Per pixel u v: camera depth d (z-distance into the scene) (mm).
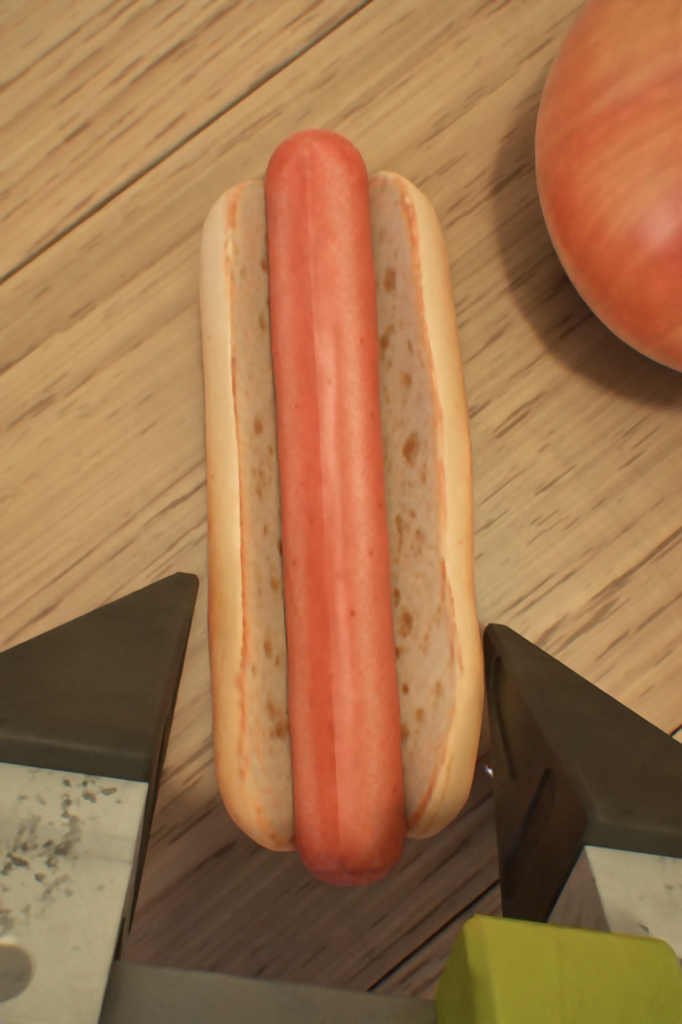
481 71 198
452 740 152
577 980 89
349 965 183
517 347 193
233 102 198
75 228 194
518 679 147
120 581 188
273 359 164
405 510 169
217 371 162
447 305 164
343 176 157
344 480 155
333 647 150
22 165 195
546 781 129
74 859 101
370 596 154
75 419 191
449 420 162
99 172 195
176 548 189
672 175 140
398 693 158
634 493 191
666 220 143
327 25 199
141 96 197
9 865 99
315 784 148
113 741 106
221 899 183
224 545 161
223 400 161
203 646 187
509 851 137
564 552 190
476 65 198
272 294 162
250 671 155
